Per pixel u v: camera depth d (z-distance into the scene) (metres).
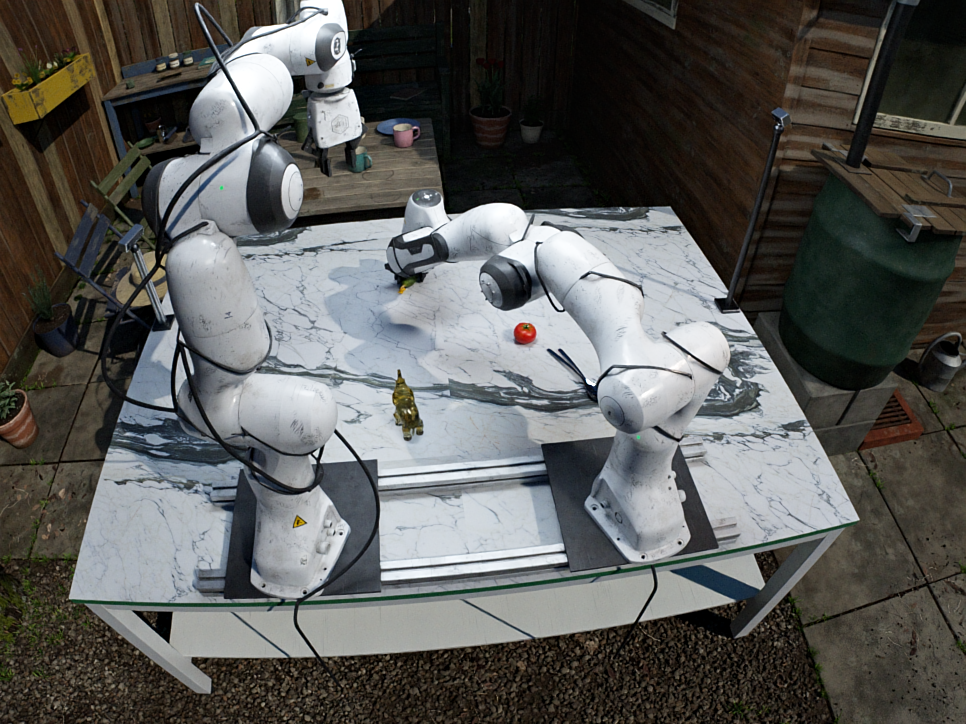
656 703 1.529
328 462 1.257
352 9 3.428
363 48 3.555
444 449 1.286
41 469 2.050
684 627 1.697
